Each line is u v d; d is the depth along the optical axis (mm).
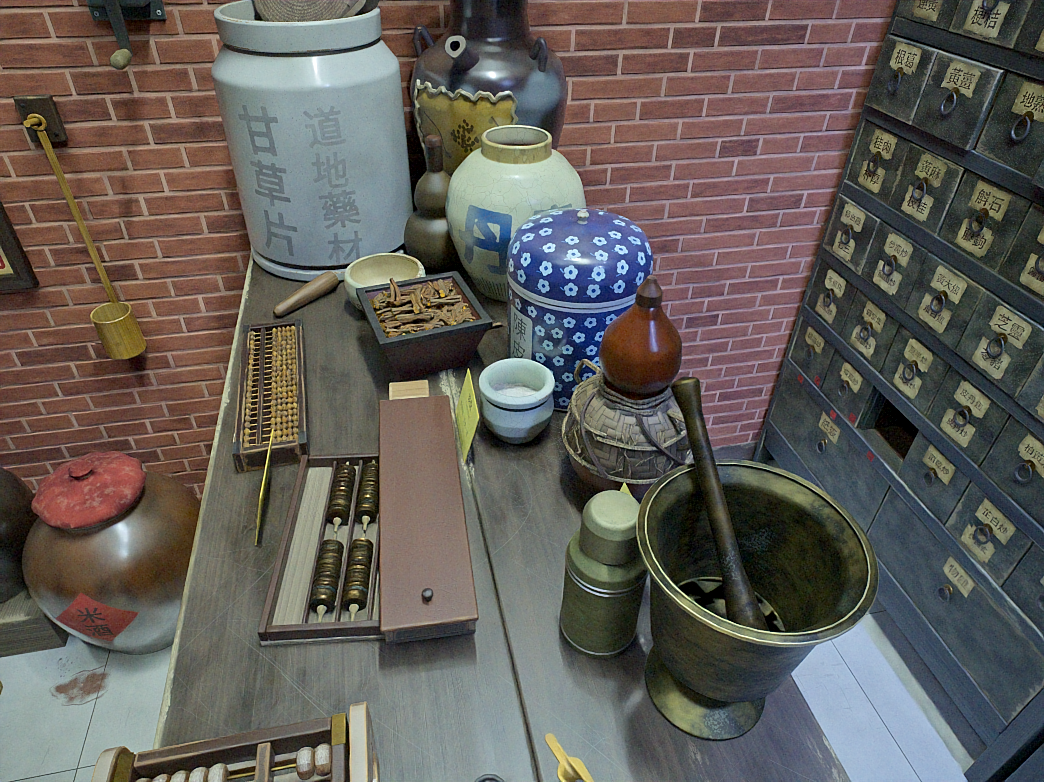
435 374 984
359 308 1081
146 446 1738
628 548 555
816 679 1681
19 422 1620
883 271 1545
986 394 1333
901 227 1490
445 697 606
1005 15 1191
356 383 964
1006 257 1255
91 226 1386
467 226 1036
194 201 1399
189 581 698
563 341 849
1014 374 1257
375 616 662
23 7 1152
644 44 1398
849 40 1485
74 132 1278
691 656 504
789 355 1974
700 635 477
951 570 1471
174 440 1745
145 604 1510
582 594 586
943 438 1444
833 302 1752
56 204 1347
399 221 1207
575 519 771
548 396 825
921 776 1505
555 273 801
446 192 1147
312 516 761
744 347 1963
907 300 1498
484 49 1110
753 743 578
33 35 1177
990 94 1233
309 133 1033
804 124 1581
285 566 703
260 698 602
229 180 1388
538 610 677
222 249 1472
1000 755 1402
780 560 567
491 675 623
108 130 1288
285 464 830
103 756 470
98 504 1437
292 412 868
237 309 1566
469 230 1037
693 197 1636
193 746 476
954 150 1332
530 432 841
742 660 475
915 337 1494
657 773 558
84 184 1336
